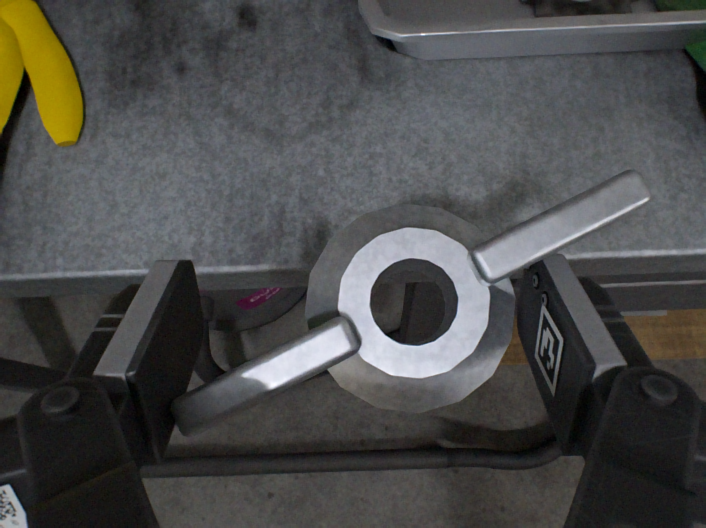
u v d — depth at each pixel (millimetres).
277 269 280
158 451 102
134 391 94
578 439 102
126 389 94
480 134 298
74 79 308
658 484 68
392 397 128
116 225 287
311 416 1106
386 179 292
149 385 98
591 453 72
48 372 995
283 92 309
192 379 1133
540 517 1042
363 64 313
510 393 1111
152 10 328
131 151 300
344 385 130
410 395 128
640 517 64
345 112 304
